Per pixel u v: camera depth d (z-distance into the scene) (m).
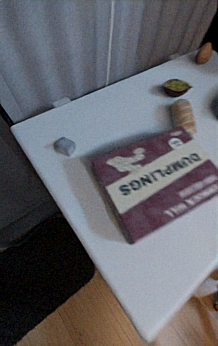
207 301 0.964
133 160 0.281
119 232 0.272
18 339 0.809
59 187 0.296
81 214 0.279
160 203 0.253
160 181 0.269
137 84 0.438
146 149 0.294
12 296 0.885
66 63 0.409
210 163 0.294
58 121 0.360
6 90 0.368
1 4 0.278
